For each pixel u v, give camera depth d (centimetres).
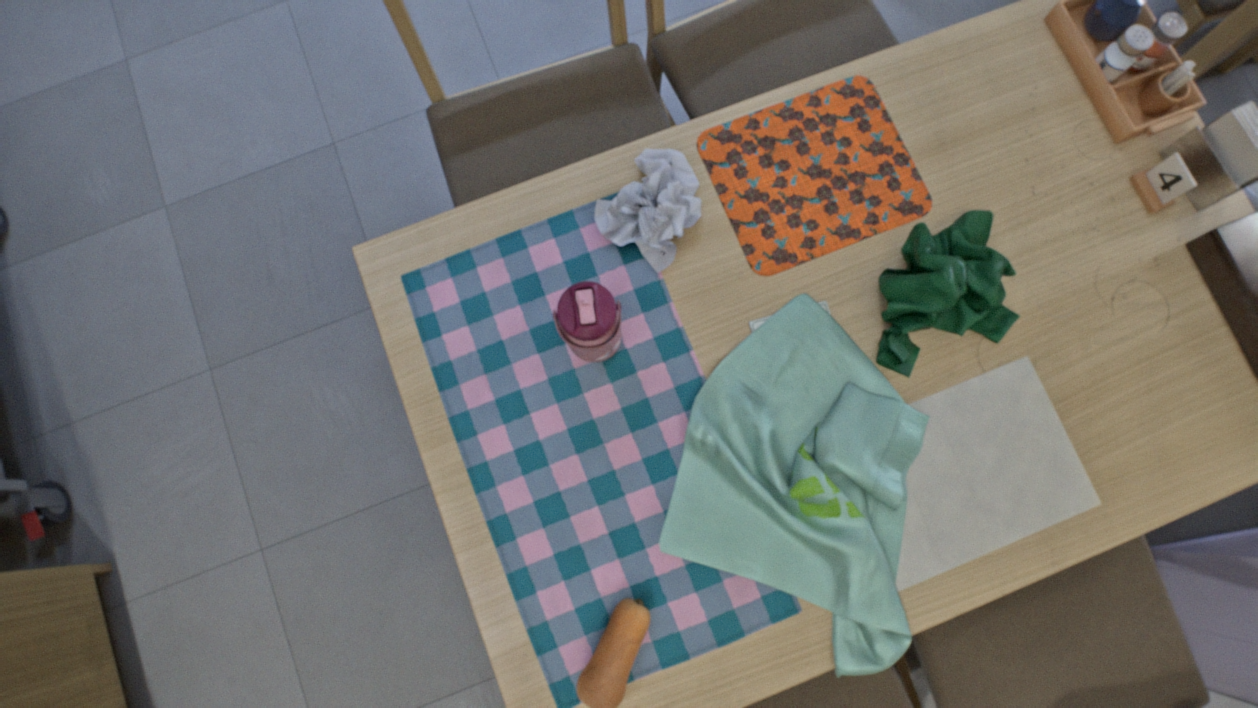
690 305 97.0
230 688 156.5
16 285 174.9
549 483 92.7
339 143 180.7
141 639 158.7
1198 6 140.9
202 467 165.8
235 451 166.4
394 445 166.1
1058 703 112.8
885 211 99.0
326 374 169.5
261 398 168.7
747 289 97.3
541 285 97.8
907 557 90.4
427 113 134.3
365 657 157.4
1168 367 94.5
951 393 94.2
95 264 175.6
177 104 183.5
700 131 101.8
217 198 178.4
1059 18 101.5
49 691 131.6
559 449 93.6
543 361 95.8
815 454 91.4
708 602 89.7
